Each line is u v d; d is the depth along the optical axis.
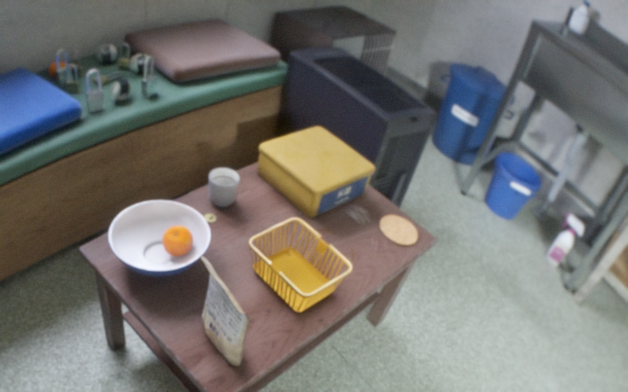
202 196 1.137
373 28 1.691
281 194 1.155
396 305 1.446
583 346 1.397
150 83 1.243
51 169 1.216
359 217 1.126
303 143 1.136
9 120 1.118
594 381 1.317
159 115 1.279
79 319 1.375
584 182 1.605
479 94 1.590
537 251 1.646
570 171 1.533
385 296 1.294
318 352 1.343
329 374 1.306
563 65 1.103
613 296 1.552
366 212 1.138
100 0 1.342
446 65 1.911
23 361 1.296
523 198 1.606
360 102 1.202
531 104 1.619
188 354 0.902
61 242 1.439
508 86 1.330
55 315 1.380
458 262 1.568
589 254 1.373
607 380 1.321
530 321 1.443
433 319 1.424
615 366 1.355
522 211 1.782
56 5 1.269
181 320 0.942
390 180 1.396
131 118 1.234
